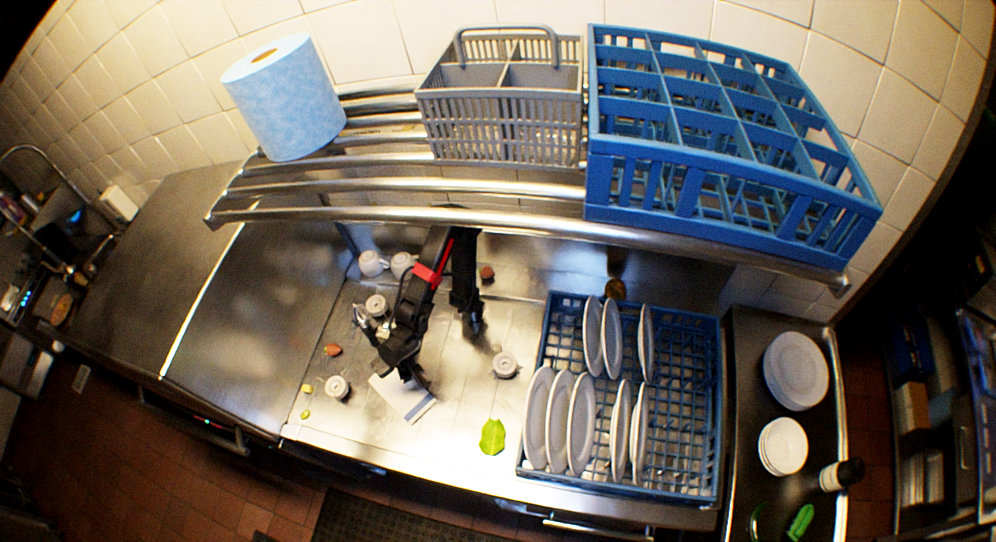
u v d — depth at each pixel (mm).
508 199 1037
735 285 1001
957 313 650
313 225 1163
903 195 437
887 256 595
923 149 310
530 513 1601
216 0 614
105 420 2566
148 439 2367
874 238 588
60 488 2376
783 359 875
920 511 815
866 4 191
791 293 915
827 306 877
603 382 1025
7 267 2641
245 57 605
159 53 758
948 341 956
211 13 648
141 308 858
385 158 634
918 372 1105
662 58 455
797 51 380
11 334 2491
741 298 1035
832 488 642
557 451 873
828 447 761
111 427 2512
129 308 876
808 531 685
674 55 441
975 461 415
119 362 792
